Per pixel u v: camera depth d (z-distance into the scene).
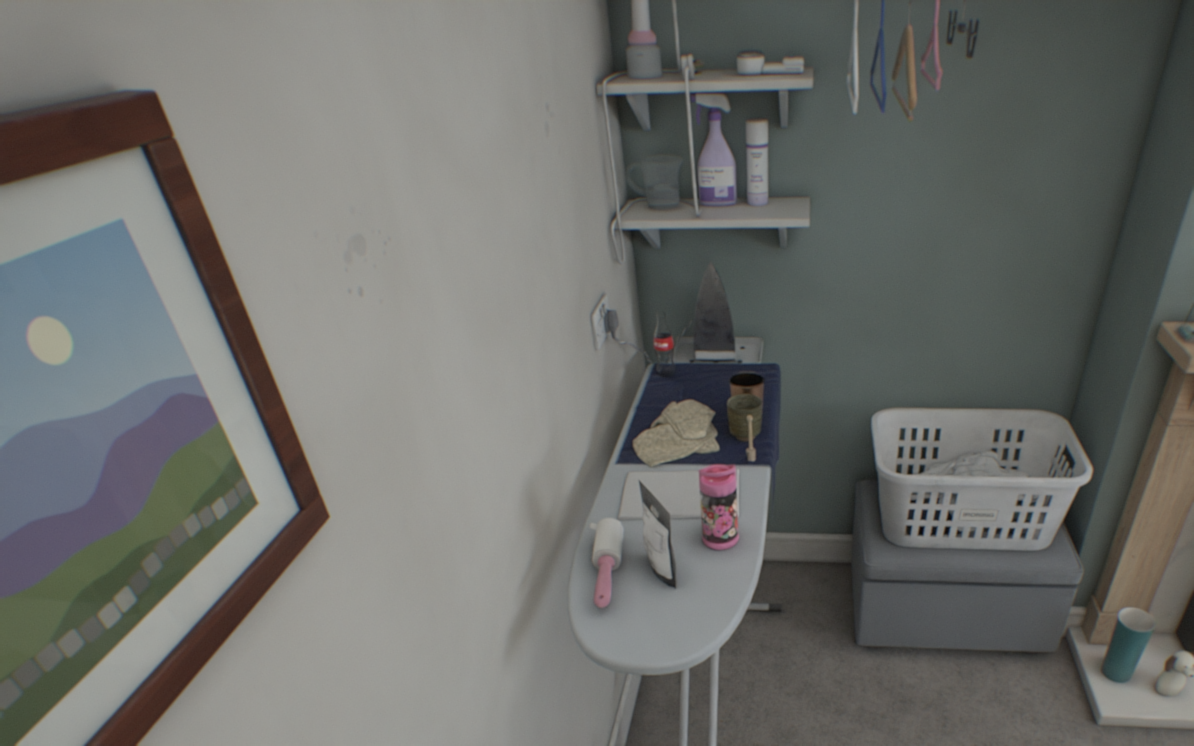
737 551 1.479
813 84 1.920
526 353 1.386
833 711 2.289
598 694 1.961
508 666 1.340
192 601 0.612
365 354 0.874
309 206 0.768
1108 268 2.129
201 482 0.615
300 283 0.757
